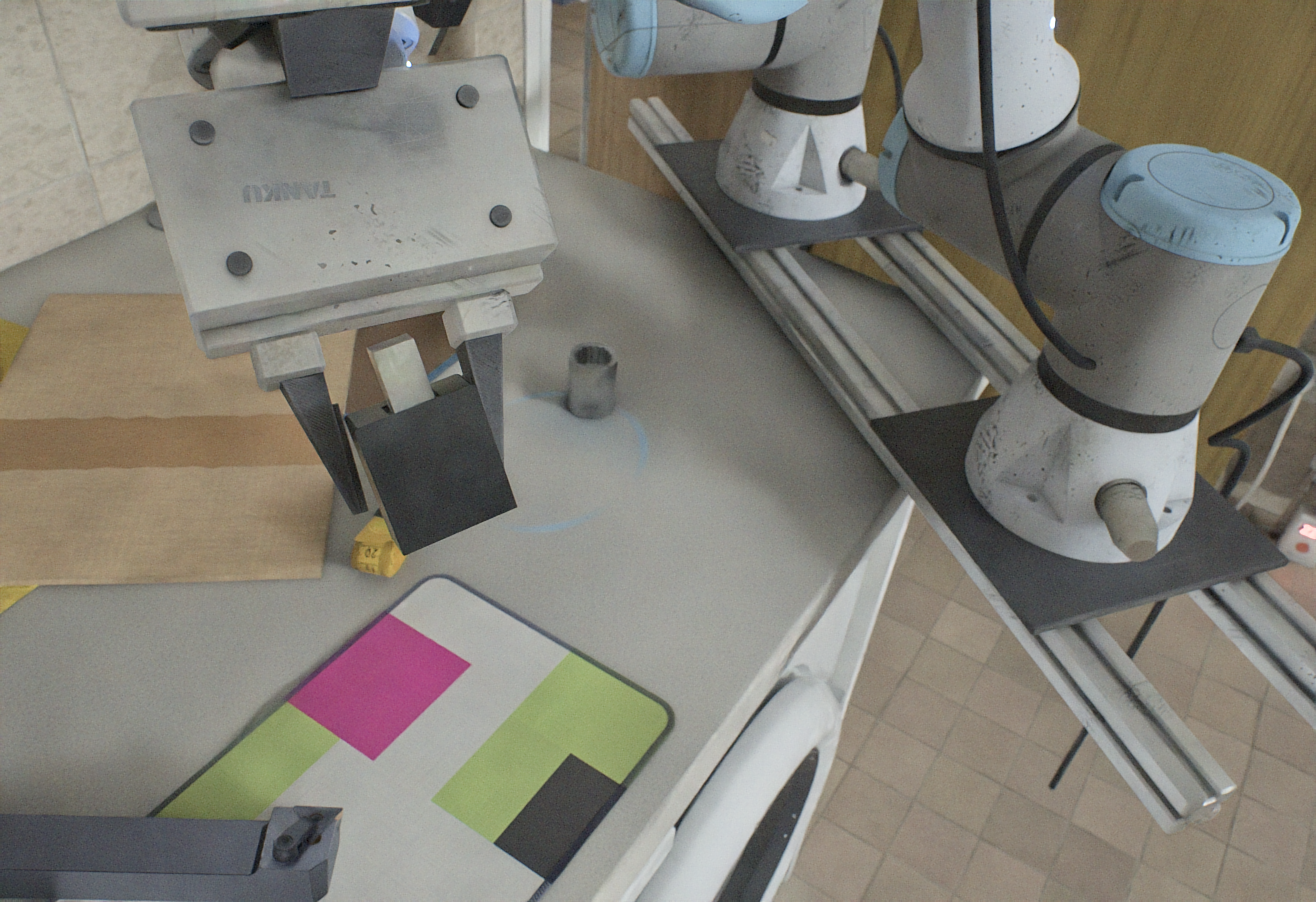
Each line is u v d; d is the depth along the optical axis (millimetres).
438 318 798
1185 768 531
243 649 566
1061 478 604
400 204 283
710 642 596
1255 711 1733
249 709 539
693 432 729
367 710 542
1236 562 627
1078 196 555
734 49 787
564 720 548
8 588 580
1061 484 604
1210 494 671
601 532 652
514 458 694
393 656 568
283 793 505
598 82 2438
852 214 901
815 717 893
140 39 818
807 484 700
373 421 283
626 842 503
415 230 284
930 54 551
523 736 539
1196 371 553
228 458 661
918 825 1529
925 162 596
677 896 758
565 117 3148
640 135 1040
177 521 622
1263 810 1596
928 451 678
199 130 265
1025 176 574
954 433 694
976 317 810
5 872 443
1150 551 567
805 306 801
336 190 278
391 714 542
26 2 736
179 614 579
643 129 1043
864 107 1993
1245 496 1976
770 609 618
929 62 557
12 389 693
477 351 307
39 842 451
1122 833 1547
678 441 721
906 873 1473
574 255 884
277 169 273
